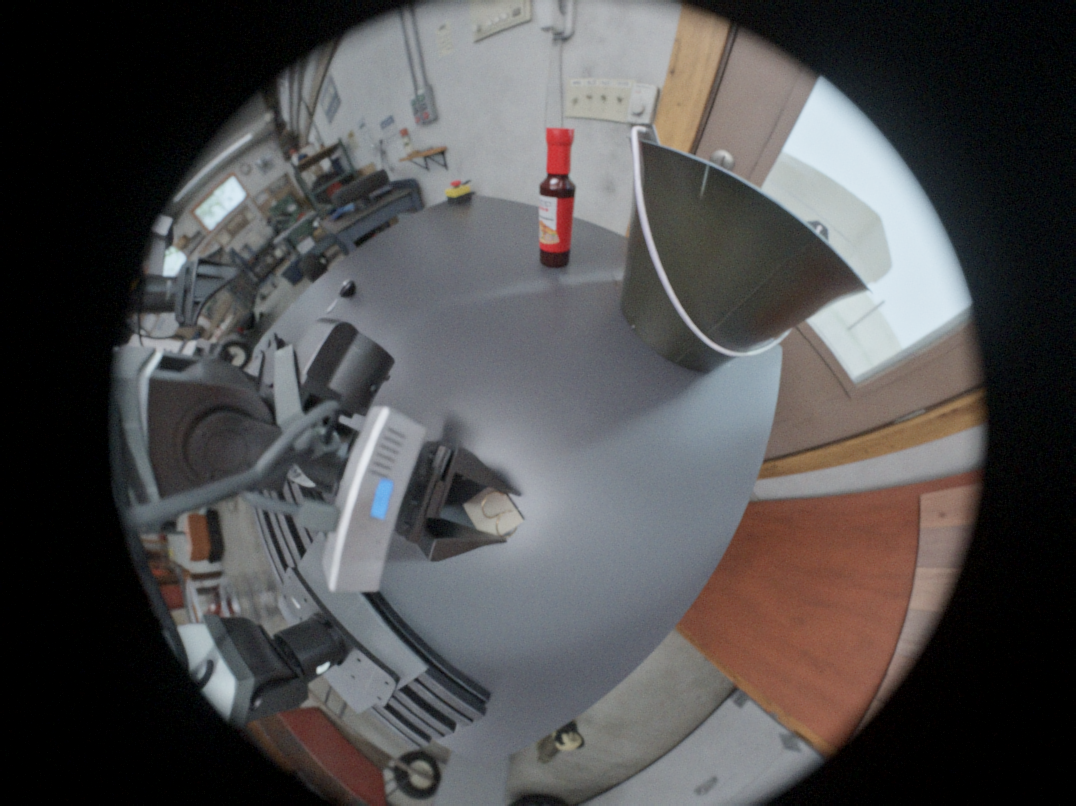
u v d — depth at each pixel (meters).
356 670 0.091
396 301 0.323
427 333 0.293
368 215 0.702
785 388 0.459
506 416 0.251
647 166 0.103
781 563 0.477
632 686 0.663
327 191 0.795
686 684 0.626
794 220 0.051
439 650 0.154
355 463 0.073
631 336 0.295
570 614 0.179
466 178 0.622
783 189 0.229
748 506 0.880
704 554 0.197
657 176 0.102
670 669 0.688
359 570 0.062
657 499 0.221
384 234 0.456
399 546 0.196
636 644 0.163
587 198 0.479
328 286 0.372
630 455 0.238
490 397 0.258
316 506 0.056
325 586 0.131
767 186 0.263
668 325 0.228
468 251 0.374
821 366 0.319
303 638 0.070
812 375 0.356
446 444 0.172
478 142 0.428
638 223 0.167
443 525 0.172
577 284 0.332
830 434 0.374
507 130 0.353
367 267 0.382
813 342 0.305
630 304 0.270
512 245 0.379
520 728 0.113
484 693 0.131
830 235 0.177
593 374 0.271
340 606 0.126
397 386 0.262
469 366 0.273
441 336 0.290
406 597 0.175
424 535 0.148
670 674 0.673
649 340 0.278
